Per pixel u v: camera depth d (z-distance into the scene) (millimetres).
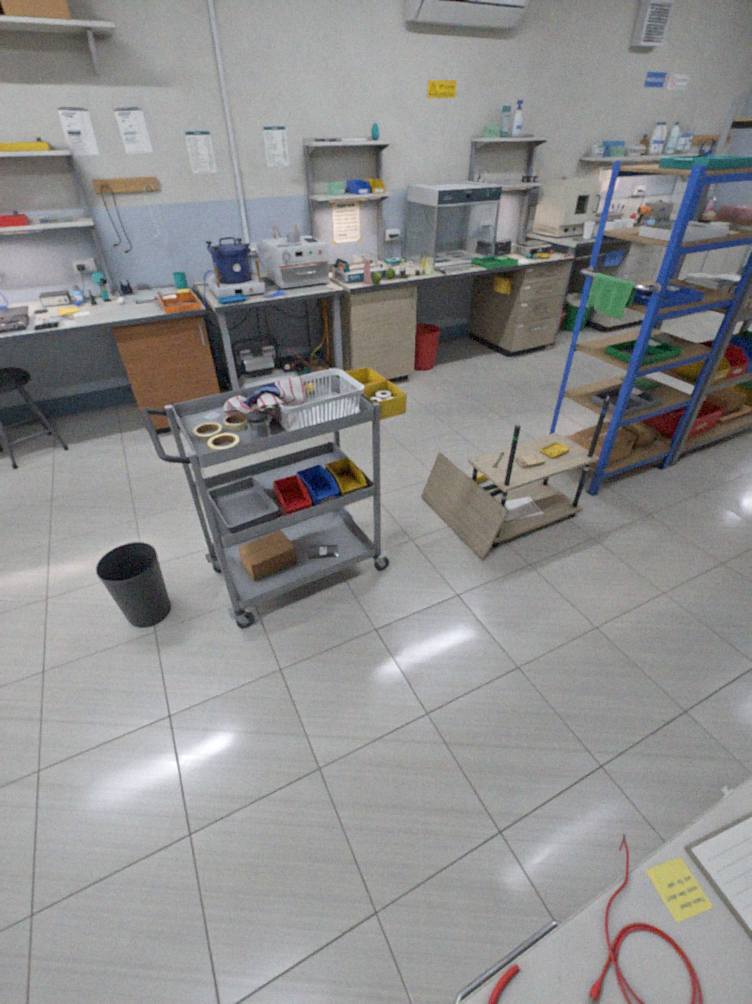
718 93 4495
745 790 768
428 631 1962
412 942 1213
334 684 1779
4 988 1155
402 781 1513
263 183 3257
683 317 5125
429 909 1264
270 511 1849
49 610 2067
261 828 1414
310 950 1204
